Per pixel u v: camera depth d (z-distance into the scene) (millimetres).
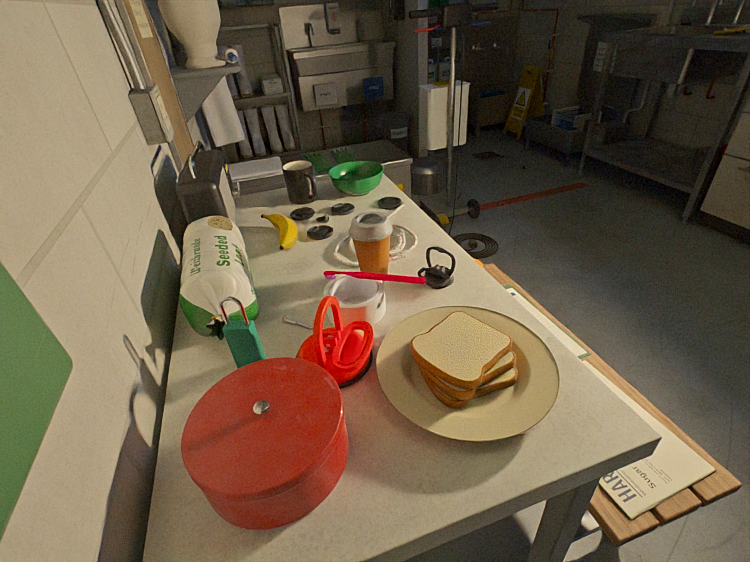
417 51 3070
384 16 3513
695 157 2294
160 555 393
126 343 501
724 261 1962
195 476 377
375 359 585
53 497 307
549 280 1938
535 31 3757
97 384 409
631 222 2341
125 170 667
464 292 701
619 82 3033
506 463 442
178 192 809
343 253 841
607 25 3018
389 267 784
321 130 3892
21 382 77
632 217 2389
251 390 456
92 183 522
